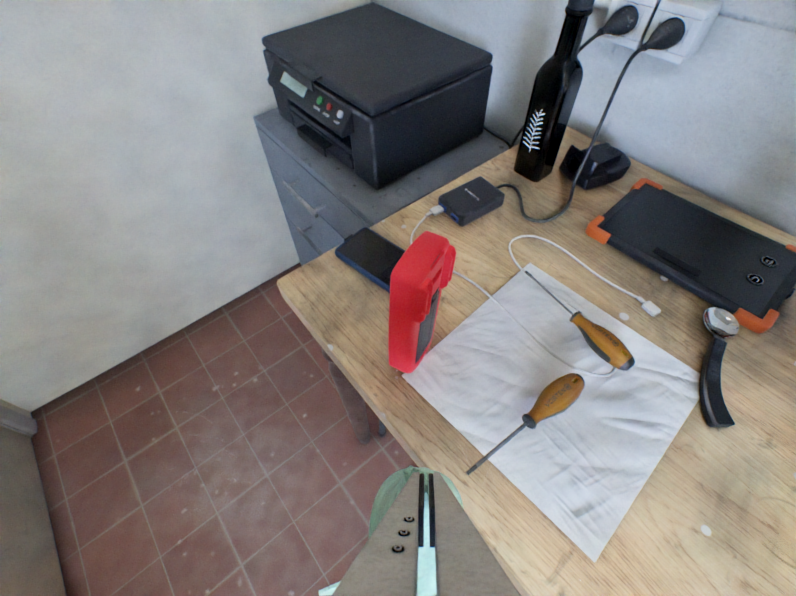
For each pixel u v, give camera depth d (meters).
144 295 1.287
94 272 1.139
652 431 0.471
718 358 0.509
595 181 0.727
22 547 0.967
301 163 0.990
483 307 0.582
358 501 1.116
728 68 0.626
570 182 0.754
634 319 0.568
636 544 0.406
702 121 0.685
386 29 0.950
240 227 1.364
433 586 0.304
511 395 0.501
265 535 1.070
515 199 0.726
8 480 1.051
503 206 0.715
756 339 0.546
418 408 0.495
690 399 0.494
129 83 0.926
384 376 0.521
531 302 0.586
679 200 0.695
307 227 1.195
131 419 1.267
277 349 1.412
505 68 0.932
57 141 0.909
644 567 0.394
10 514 0.993
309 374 1.353
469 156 0.975
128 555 1.050
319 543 1.057
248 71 1.072
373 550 0.116
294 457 1.190
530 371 0.520
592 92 0.803
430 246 0.412
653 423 0.476
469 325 0.564
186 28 0.931
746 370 0.518
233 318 1.494
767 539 0.409
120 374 1.362
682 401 0.492
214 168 1.177
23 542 0.978
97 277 1.154
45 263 1.047
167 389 1.326
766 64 0.593
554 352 0.536
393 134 0.815
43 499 1.120
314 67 0.837
